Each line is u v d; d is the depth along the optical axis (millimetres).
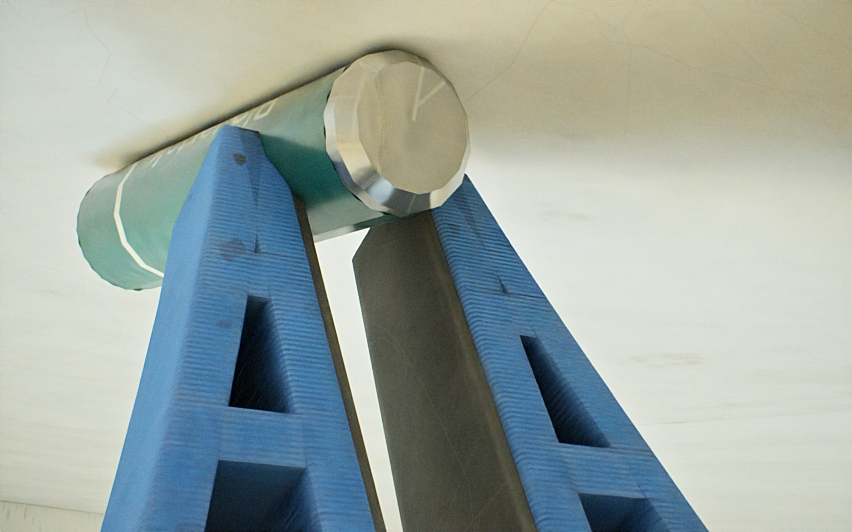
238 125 101
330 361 84
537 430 87
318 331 85
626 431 91
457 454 90
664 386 216
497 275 97
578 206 125
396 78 91
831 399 214
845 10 81
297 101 94
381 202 90
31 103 111
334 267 157
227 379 79
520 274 98
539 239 138
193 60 99
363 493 77
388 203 90
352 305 177
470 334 92
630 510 88
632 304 162
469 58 94
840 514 410
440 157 92
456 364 91
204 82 103
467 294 94
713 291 152
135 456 81
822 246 131
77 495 699
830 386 203
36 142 121
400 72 91
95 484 595
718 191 117
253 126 98
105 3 90
